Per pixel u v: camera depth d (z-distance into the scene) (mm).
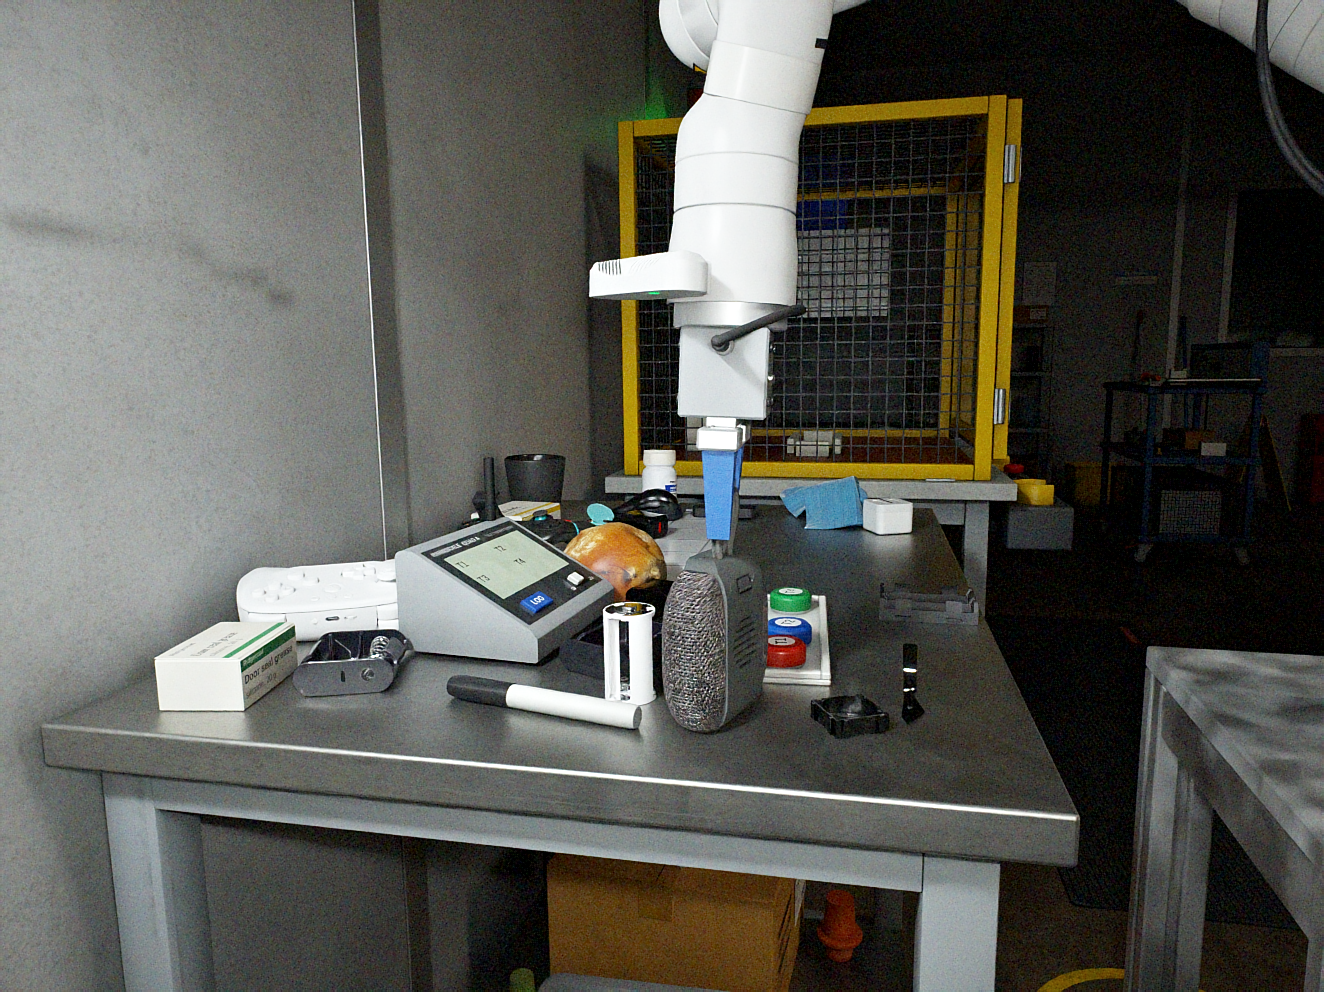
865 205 6422
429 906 1121
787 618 687
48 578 582
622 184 1622
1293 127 5802
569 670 634
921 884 481
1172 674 607
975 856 442
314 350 862
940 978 486
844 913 1239
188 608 705
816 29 474
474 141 1207
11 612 557
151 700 590
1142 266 6105
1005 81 6116
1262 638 3213
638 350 1677
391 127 994
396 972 1042
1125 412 6261
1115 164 6049
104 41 617
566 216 1589
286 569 748
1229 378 4029
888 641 693
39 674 577
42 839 582
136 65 644
